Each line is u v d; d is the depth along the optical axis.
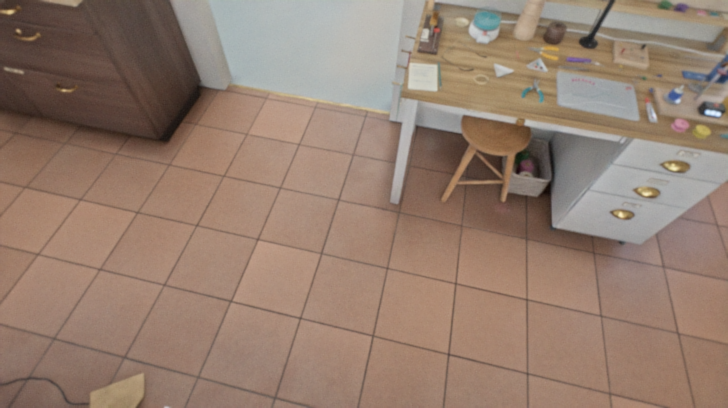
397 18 3.011
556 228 1.984
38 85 1.986
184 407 1.498
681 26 1.594
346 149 2.249
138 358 1.591
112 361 1.582
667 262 1.891
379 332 1.672
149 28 1.906
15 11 1.576
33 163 2.139
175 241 1.892
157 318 1.683
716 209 2.073
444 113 2.250
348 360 1.605
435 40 1.546
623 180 1.531
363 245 1.904
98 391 1.518
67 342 1.621
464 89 1.410
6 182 2.065
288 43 2.800
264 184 2.098
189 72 2.295
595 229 1.822
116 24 1.707
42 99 2.079
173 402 1.505
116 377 1.549
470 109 1.392
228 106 2.424
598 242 1.944
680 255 1.914
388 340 1.656
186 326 1.667
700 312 1.755
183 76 2.247
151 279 1.781
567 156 1.905
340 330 1.673
